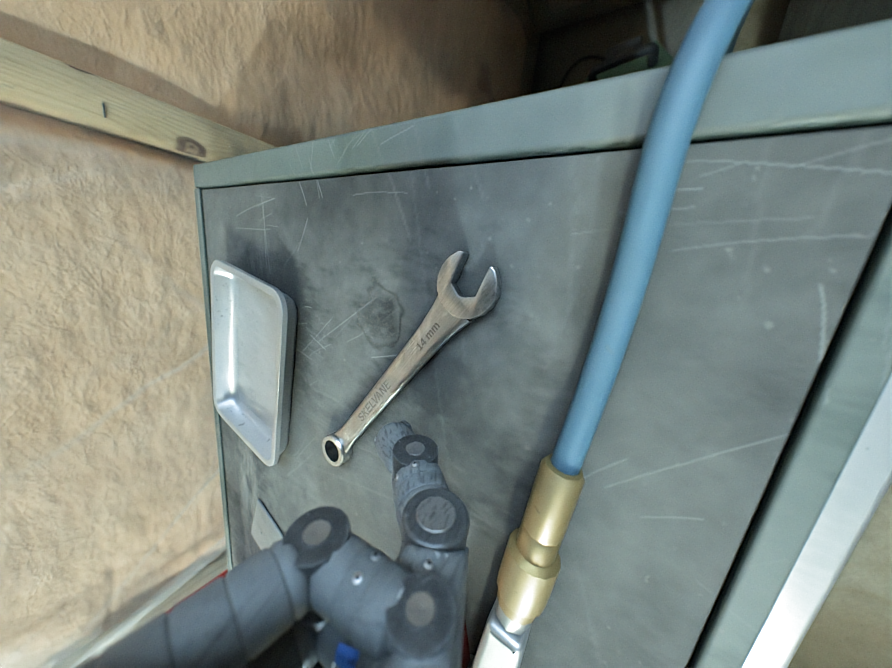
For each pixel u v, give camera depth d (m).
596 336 0.101
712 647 0.104
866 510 0.108
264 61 0.338
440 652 0.060
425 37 0.541
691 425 0.100
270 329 0.244
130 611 0.363
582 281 0.112
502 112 0.117
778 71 0.077
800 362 0.084
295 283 0.217
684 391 0.099
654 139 0.080
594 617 0.128
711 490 0.099
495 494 0.147
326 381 0.213
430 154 0.137
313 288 0.206
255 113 0.341
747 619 0.097
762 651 0.131
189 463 0.368
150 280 0.292
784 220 0.082
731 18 0.074
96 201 0.253
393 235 0.159
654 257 0.088
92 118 0.245
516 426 0.135
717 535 0.100
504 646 0.129
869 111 0.071
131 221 0.273
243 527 0.350
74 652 0.336
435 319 0.145
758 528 0.093
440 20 0.555
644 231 0.086
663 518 0.108
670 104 0.077
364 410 0.183
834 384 0.080
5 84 0.210
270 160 0.209
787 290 0.083
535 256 0.120
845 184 0.075
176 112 0.285
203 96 0.307
